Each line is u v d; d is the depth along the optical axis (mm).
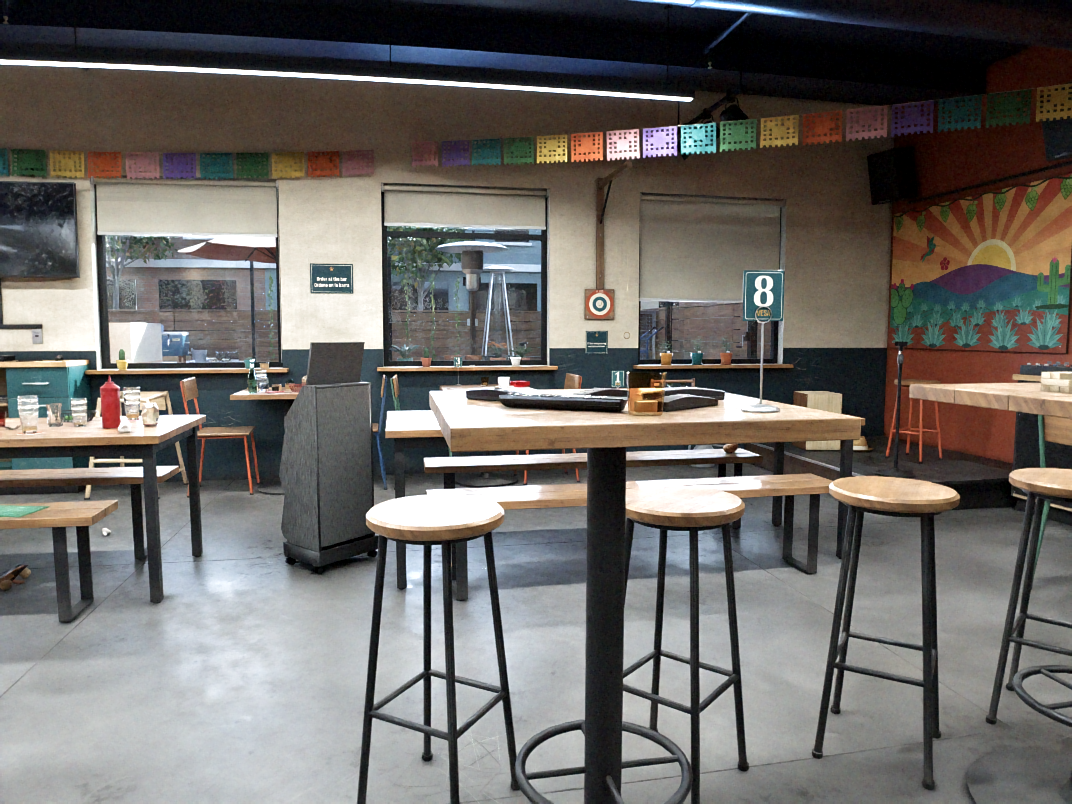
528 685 2433
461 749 2051
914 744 2057
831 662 1980
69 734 2094
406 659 2625
